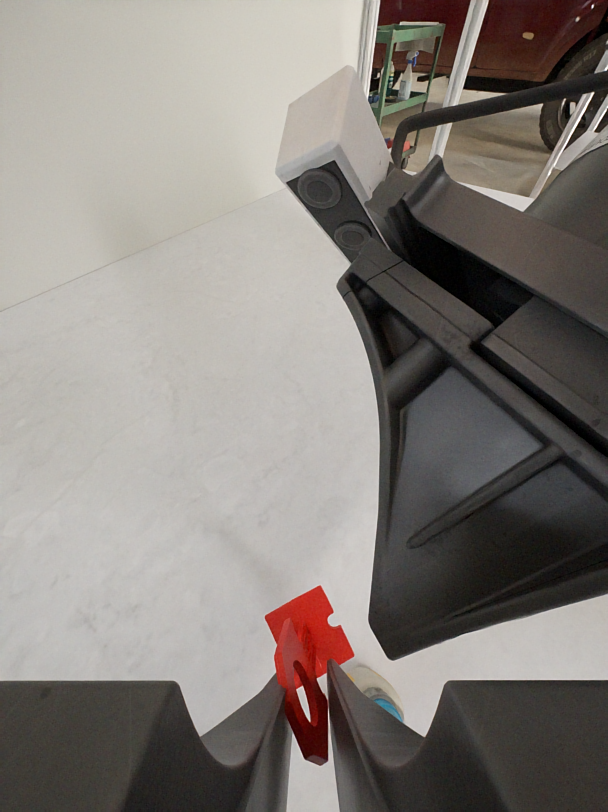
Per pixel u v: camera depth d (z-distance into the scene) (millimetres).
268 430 267
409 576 88
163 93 387
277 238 484
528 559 71
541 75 2740
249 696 165
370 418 273
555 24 2528
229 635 181
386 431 88
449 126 550
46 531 218
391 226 74
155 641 180
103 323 360
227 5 389
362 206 103
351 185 95
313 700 95
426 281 77
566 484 68
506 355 62
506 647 176
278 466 246
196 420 275
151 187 432
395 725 60
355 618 185
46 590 196
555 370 58
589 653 174
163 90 385
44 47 298
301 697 164
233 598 192
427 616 84
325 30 505
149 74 367
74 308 379
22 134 316
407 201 69
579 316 52
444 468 85
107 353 329
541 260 56
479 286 99
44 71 306
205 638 180
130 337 345
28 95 306
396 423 91
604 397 53
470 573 79
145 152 405
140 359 323
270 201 574
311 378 303
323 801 143
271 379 303
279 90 499
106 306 381
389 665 172
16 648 179
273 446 258
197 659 175
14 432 270
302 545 210
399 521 92
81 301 388
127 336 346
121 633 182
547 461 60
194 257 451
